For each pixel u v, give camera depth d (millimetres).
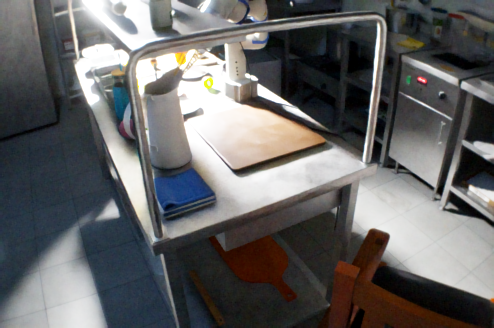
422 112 2301
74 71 4148
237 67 1640
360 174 1231
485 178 2267
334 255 1487
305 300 1632
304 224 2342
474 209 2356
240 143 1355
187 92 1786
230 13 1187
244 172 1233
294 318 1556
